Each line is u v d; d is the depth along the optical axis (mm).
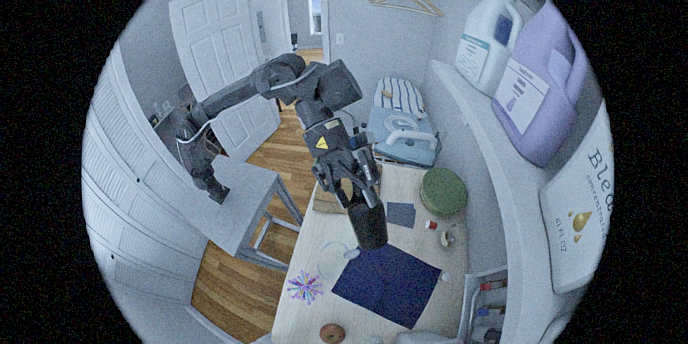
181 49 578
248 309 912
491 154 130
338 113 1898
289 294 388
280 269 791
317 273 434
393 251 473
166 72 778
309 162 1864
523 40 70
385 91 1020
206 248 1188
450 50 699
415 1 646
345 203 344
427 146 670
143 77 495
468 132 587
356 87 242
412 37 1047
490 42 146
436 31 868
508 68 121
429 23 891
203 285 945
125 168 350
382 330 322
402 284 408
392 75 1316
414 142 682
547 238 63
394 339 299
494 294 239
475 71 210
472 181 530
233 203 542
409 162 701
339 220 540
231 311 861
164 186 738
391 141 671
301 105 253
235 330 748
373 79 1479
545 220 70
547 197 72
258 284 1070
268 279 1109
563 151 127
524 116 106
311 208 565
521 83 102
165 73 771
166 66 740
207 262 1102
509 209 94
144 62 415
